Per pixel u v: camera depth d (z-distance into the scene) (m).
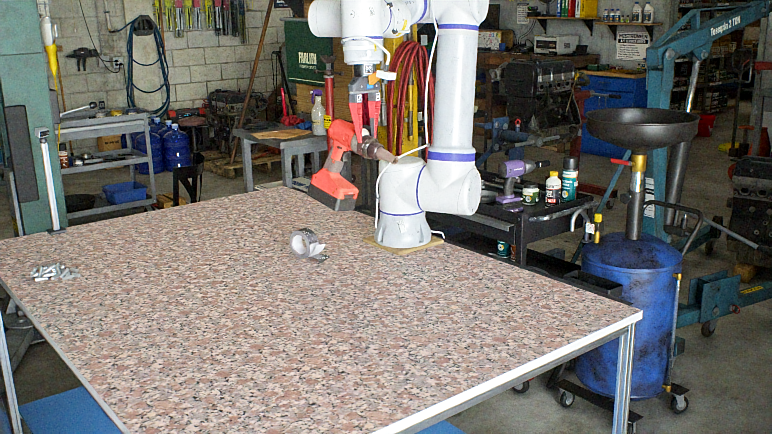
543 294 2.160
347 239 2.688
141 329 1.984
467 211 2.443
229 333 1.950
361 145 1.856
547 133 5.820
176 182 4.049
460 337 1.900
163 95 8.863
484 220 3.220
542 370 1.822
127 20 8.380
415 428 1.583
